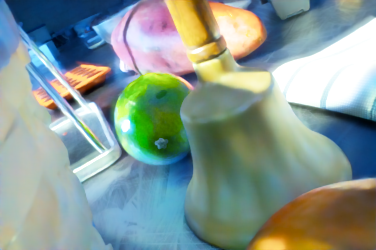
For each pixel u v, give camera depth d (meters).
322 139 0.162
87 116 0.401
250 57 0.351
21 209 0.053
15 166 0.056
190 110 0.143
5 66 0.069
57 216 0.072
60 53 1.472
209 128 0.136
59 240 0.065
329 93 0.197
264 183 0.137
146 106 0.195
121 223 0.192
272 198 0.136
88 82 0.515
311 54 0.290
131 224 0.188
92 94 0.511
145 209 0.195
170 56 0.355
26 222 0.057
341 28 0.314
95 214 0.212
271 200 0.136
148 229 0.178
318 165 0.144
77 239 0.070
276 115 0.137
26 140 0.065
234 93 0.135
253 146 0.135
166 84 0.204
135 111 0.196
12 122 0.066
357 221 0.066
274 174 0.137
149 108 0.194
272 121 0.136
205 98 0.140
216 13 0.325
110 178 0.247
